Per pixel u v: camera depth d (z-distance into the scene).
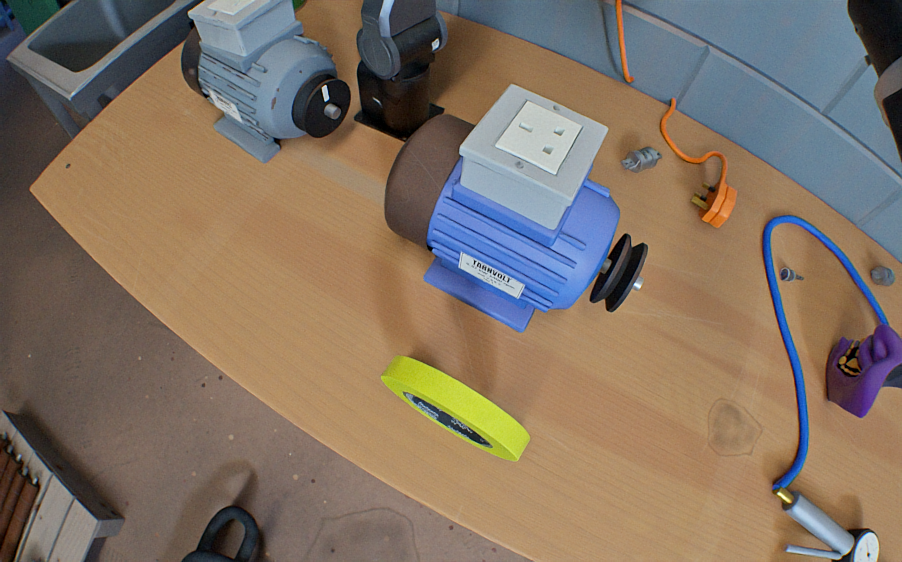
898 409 0.408
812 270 0.492
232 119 0.498
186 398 1.175
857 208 0.529
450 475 0.363
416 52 0.421
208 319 0.406
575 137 0.298
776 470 0.374
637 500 0.360
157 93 0.547
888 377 0.374
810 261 0.498
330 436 0.369
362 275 0.440
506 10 0.620
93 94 0.622
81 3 0.766
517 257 0.343
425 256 0.455
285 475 1.114
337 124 0.476
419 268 0.448
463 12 0.661
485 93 0.572
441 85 0.573
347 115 0.537
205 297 0.416
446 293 0.438
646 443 0.385
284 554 1.016
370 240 0.458
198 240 0.444
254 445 1.141
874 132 0.424
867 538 0.303
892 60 0.122
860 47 0.356
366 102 0.511
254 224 0.457
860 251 0.520
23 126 1.643
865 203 0.513
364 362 0.402
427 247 0.424
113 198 0.461
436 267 0.437
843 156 0.486
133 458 1.071
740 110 0.546
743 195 0.536
